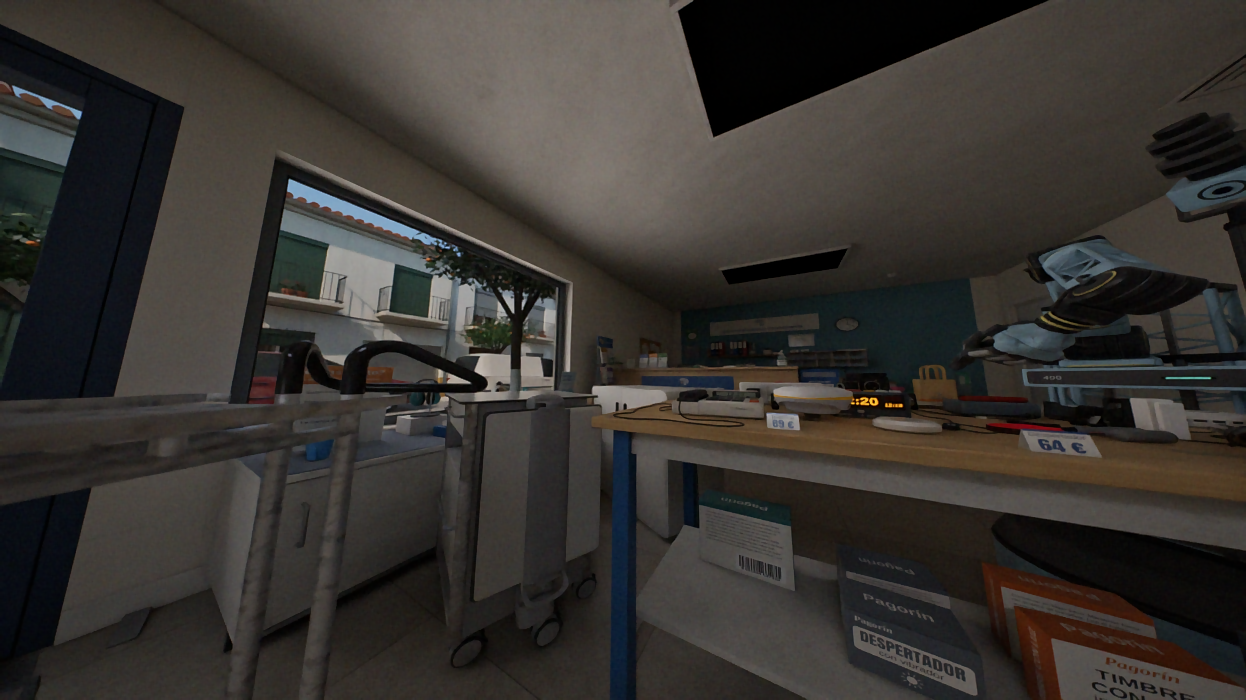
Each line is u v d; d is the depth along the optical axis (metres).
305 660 0.381
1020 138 1.426
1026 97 1.218
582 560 0.904
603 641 0.754
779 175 1.694
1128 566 0.730
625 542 0.617
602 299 3.178
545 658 0.708
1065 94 1.204
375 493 0.919
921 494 0.411
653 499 1.294
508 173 1.686
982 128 1.370
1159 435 0.397
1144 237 1.976
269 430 0.417
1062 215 2.100
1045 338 0.511
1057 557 0.819
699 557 0.852
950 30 0.962
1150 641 0.436
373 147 1.403
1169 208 1.843
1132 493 0.327
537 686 0.644
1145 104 1.247
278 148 1.129
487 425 0.681
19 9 0.746
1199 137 0.713
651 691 0.634
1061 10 0.929
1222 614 0.622
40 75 0.765
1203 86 1.162
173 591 0.879
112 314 0.829
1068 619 0.475
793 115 1.305
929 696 0.480
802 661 0.541
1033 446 0.360
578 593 0.884
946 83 1.161
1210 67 1.098
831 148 1.493
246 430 0.395
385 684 0.647
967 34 0.972
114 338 0.830
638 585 0.956
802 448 0.447
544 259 2.408
